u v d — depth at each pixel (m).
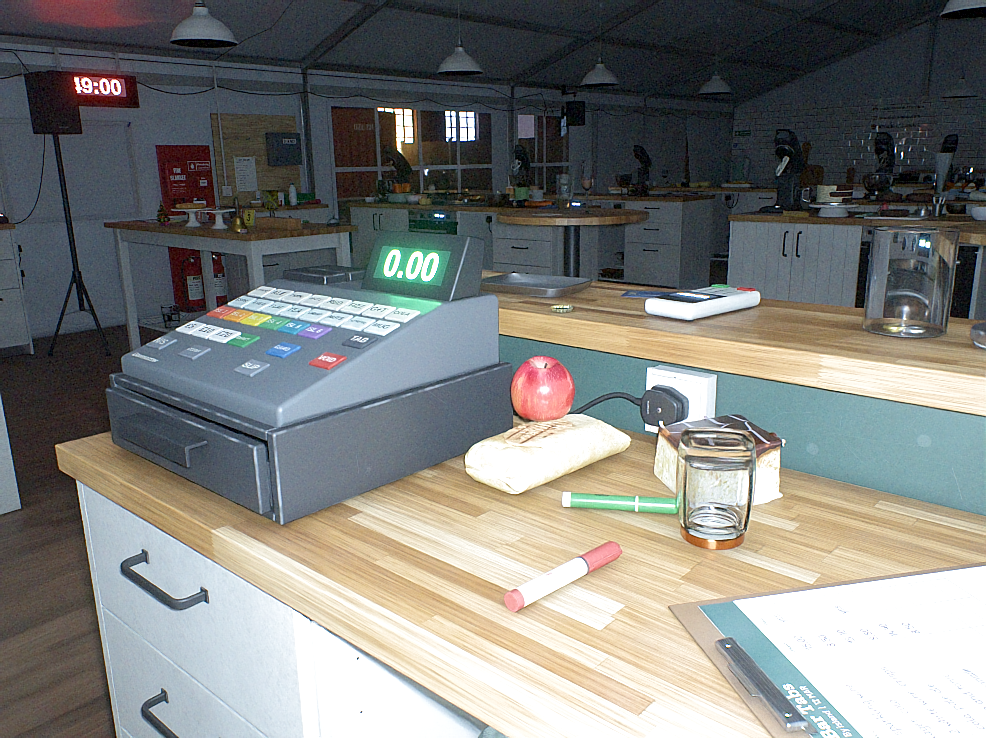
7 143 5.934
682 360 0.972
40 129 5.308
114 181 6.533
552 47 9.041
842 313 1.074
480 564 0.754
